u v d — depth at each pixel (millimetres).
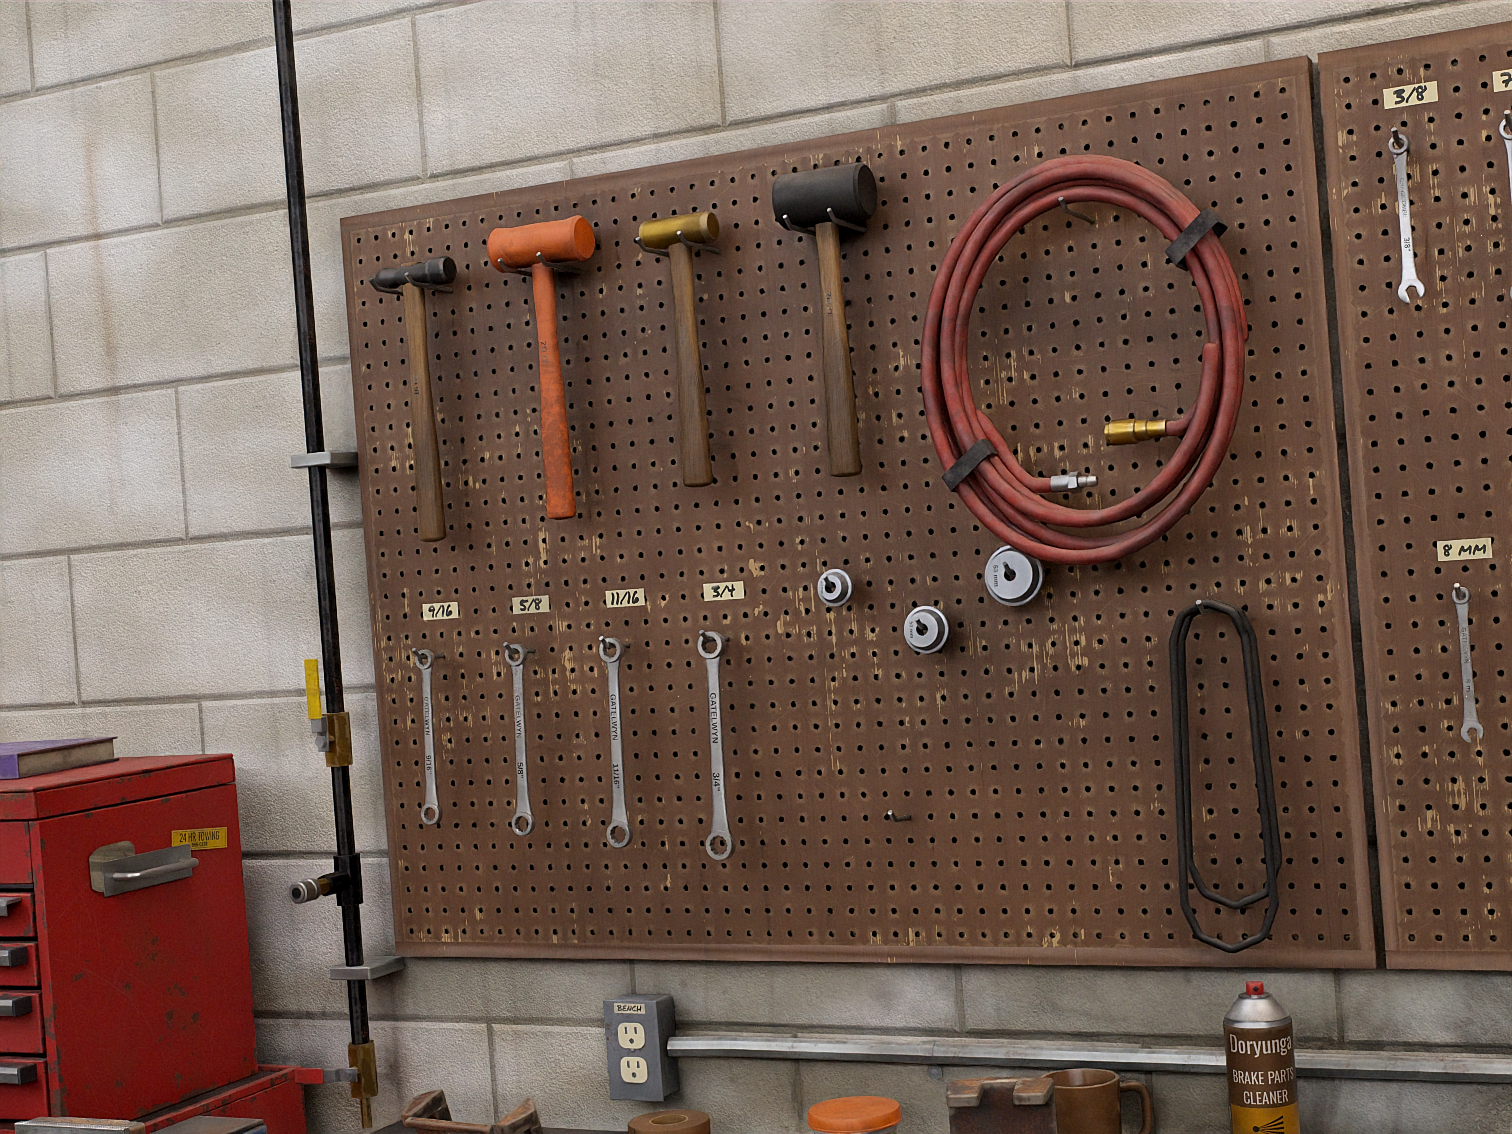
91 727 2902
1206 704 2221
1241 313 2135
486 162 2603
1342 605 2159
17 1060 2447
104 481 2878
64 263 2894
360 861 2720
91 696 2900
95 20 2857
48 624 2928
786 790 2431
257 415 2764
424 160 2645
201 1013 2639
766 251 2419
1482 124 2086
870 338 2368
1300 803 2183
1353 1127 2196
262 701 2777
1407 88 2114
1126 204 2176
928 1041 2379
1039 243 2282
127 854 2541
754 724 2445
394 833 2664
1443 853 2125
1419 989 2163
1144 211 2167
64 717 2922
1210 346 2122
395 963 2675
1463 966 2120
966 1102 2060
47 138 2899
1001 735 2319
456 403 2604
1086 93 2254
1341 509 2156
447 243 2601
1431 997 2158
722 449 2451
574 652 2544
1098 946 2280
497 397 2578
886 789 2378
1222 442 2124
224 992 2680
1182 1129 2272
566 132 2554
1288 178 2167
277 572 2760
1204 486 2135
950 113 2346
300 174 2645
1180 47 2237
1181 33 2233
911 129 2340
